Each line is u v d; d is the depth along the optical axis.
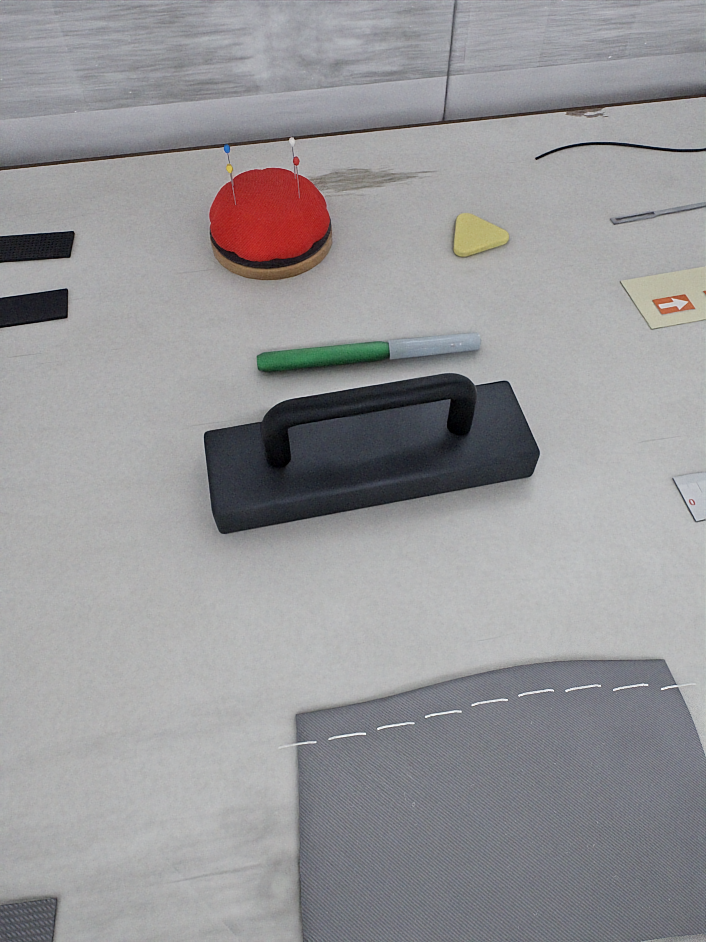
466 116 0.564
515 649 0.302
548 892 0.249
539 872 0.253
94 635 0.306
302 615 0.311
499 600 0.315
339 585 0.319
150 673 0.297
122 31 0.470
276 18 0.480
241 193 0.425
